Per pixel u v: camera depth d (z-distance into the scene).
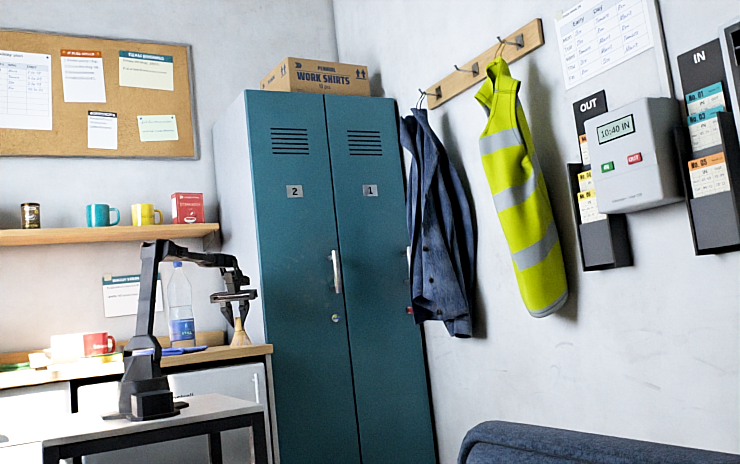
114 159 2.597
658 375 1.605
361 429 2.344
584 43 1.774
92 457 1.859
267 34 2.984
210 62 2.841
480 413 2.240
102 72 2.620
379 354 2.425
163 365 1.971
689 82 1.499
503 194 1.808
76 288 2.458
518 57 1.990
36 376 1.820
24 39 2.514
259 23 2.976
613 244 1.642
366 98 2.587
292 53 3.024
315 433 2.267
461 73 2.238
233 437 2.039
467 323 2.149
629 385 1.683
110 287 2.505
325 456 2.269
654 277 1.605
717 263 1.459
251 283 2.374
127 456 1.899
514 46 1.997
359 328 2.407
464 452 0.370
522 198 1.811
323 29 3.119
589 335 1.796
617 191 1.557
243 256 2.449
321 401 2.296
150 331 1.708
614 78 1.693
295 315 2.307
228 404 1.640
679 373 1.553
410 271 2.233
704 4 1.466
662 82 1.550
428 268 2.160
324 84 2.594
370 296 2.449
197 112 2.778
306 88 2.549
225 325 2.680
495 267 2.143
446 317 2.130
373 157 2.555
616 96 1.689
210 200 2.739
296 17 3.065
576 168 1.775
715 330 1.468
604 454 0.281
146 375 1.661
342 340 2.370
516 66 2.022
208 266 2.018
